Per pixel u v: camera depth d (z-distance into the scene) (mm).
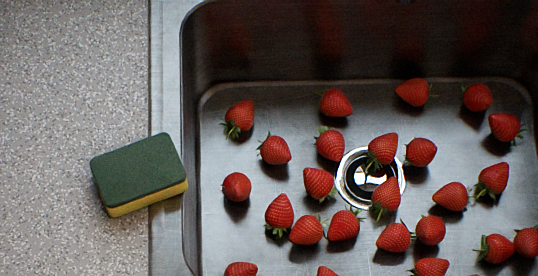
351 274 1644
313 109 1734
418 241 1659
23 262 1472
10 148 1528
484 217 1670
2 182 1511
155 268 1462
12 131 1536
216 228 1671
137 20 1591
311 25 1646
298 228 1627
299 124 1726
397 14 1629
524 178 1690
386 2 1608
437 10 1623
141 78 1560
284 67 1723
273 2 1605
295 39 1671
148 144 1486
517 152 1704
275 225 1640
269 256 1655
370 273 1644
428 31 1660
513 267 1643
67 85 1558
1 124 1540
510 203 1677
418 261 1618
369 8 1618
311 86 1747
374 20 1639
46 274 1466
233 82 1748
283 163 1680
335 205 1680
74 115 1543
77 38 1583
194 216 1638
